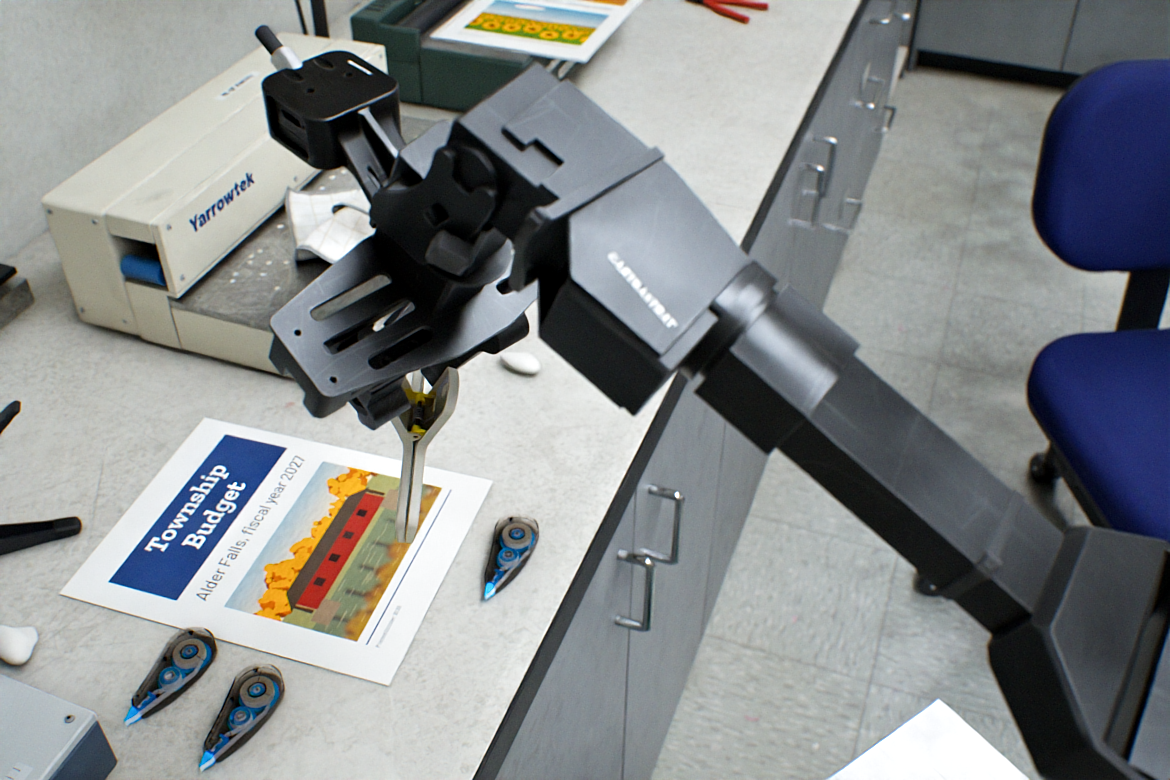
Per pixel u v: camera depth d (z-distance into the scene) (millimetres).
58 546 898
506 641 827
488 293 492
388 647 821
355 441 995
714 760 1754
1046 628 351
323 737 764
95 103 1304
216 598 856
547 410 1027
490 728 770
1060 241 1669
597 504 935
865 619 1967
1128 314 1850
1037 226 1705
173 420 1017
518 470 966
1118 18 3357
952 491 375
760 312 373
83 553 893
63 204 1025
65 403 1035
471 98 1462
